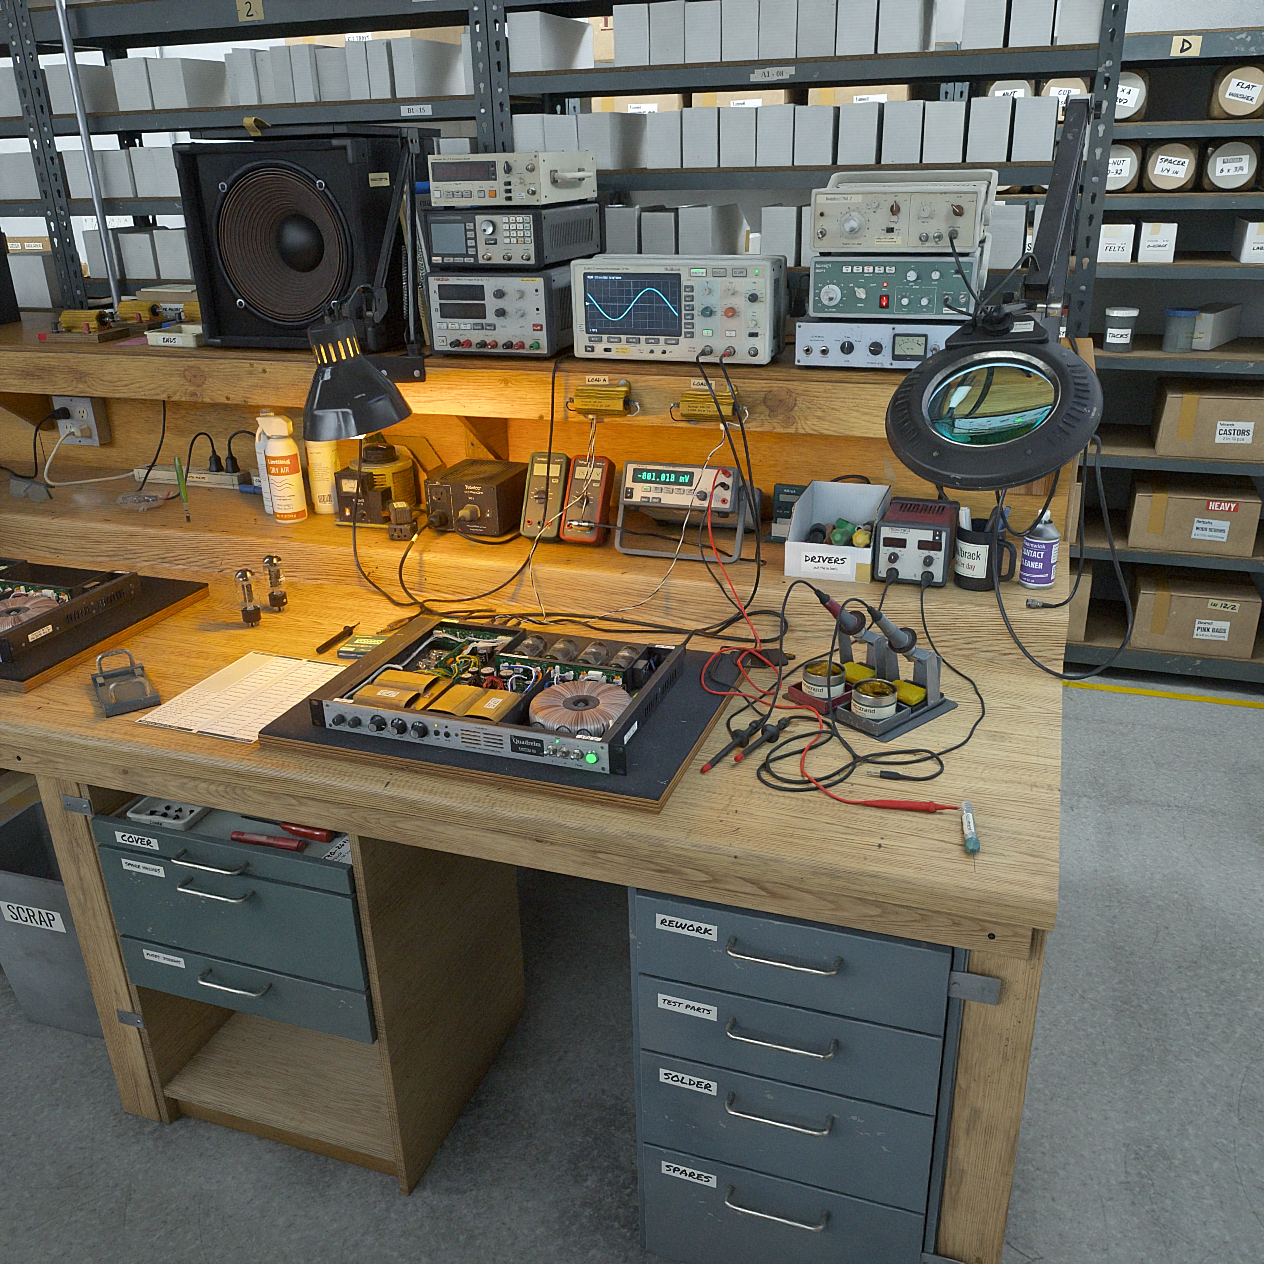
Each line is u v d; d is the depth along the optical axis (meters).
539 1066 2.279
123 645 2.008
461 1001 2.119
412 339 2.093
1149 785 3.209
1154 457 3.531
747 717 1.697
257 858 1.787
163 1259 1.895
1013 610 1.834
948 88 3.338
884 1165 1.573
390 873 1.818
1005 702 1.721
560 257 2.060
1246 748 3.388
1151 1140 2.072
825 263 1.821
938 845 1.376
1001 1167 1.546
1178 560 3.620
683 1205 1.735
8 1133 2.151
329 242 2.142
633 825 1.434
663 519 2.266
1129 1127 2.100
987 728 1.646
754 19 2.163
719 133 2.279
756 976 1.524
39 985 2.355
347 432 1.825
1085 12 1.988
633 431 2.346
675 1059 1.629
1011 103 2.080
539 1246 1.902
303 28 2.765
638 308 1.946
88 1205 1.997
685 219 2.354
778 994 1.523
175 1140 2.127
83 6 2.609
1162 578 3.808
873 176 2.001
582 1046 2.327
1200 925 2.634
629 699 1.617
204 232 2.186
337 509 2.423
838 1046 1.522
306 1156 2.086
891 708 1.637
